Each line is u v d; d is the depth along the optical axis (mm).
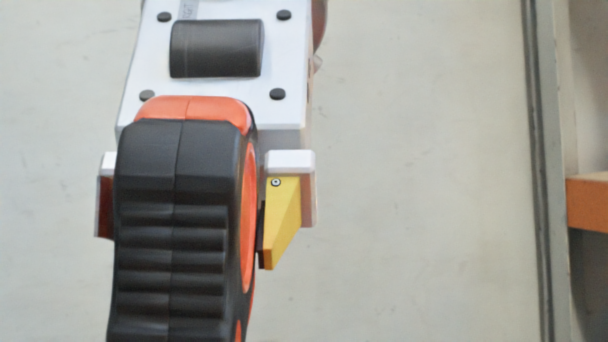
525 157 1273
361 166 1225
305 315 1217
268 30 505
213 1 523
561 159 1223
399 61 1230
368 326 1235
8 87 1129
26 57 1132
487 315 1270
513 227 1273
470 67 1251
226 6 520
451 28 1244
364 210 1228
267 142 461
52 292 1149
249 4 520
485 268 1266
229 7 519
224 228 374
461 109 1251
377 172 1230
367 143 1225
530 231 1278
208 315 372
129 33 1157
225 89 474
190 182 375
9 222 1135
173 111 393
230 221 377
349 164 1221
